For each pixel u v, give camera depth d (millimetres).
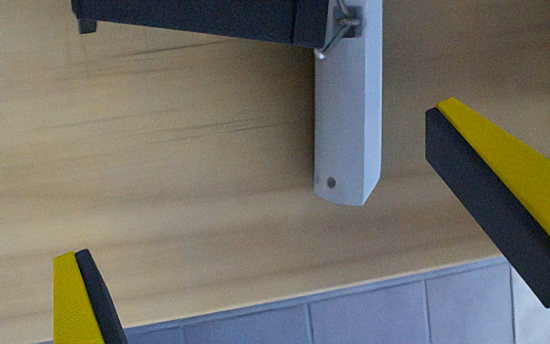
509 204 103
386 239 386
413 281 1324
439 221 392
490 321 1364
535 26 392
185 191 363
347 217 381
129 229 359
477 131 112
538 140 399
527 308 1374
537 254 100
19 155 345
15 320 352
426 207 389
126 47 350
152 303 365
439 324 1342
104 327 99
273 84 366
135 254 361
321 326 1295
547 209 100
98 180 353
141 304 364
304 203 375
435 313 1338
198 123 360
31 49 341
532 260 102
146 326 1232
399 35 377
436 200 390
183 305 368
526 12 390
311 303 1287
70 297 102
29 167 346
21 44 340
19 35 339
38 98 344
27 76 342
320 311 1292
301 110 370
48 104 345
